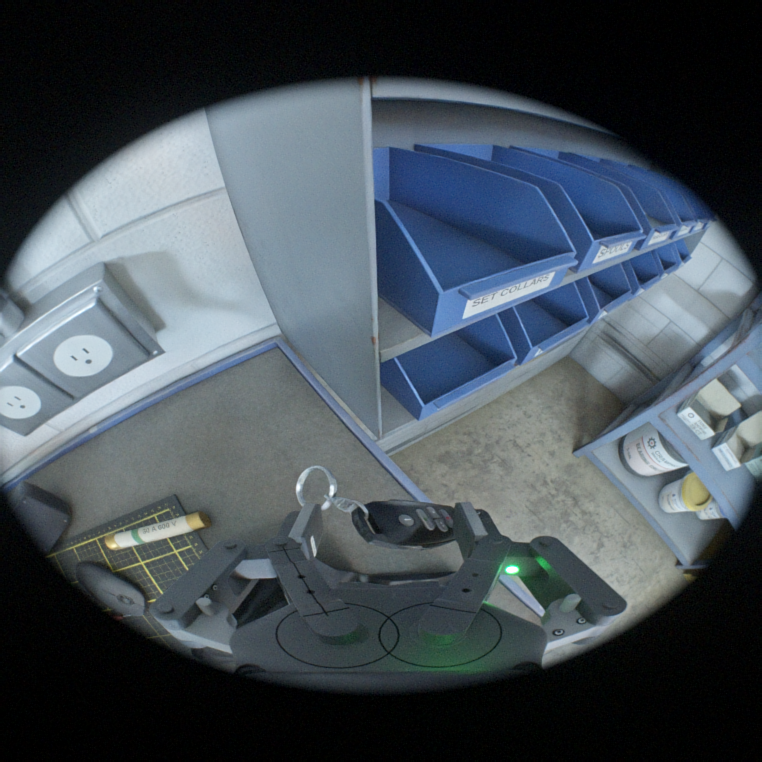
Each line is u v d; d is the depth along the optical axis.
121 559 0.229
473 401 1.236
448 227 0.236
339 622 0.062
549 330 0.364
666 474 1.069
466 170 0.177
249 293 0.309
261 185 0.134
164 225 0.192
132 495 0.277
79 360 0.188
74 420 0.289
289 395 0.348
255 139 0.100
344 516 0.276
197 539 0.254
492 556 0.101
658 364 1.106
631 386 1.307
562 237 0.164
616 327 1.204
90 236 0.157
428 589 0.085
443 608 0.067
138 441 0.315
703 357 0.850
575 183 0.220
